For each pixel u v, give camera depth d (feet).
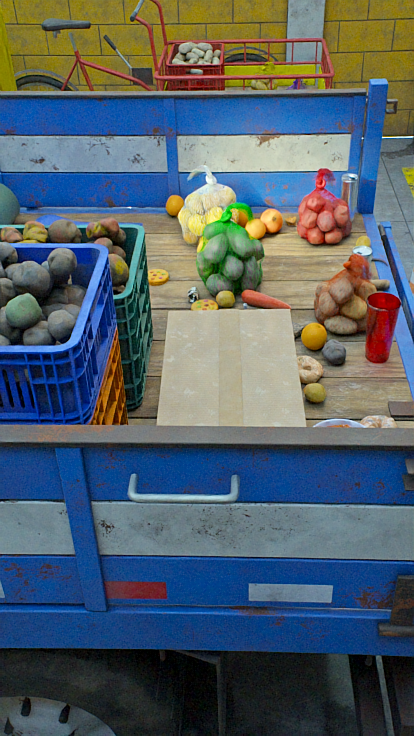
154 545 4.006
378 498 3.735
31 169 8.518
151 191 8.616
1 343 3.874
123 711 5.094
